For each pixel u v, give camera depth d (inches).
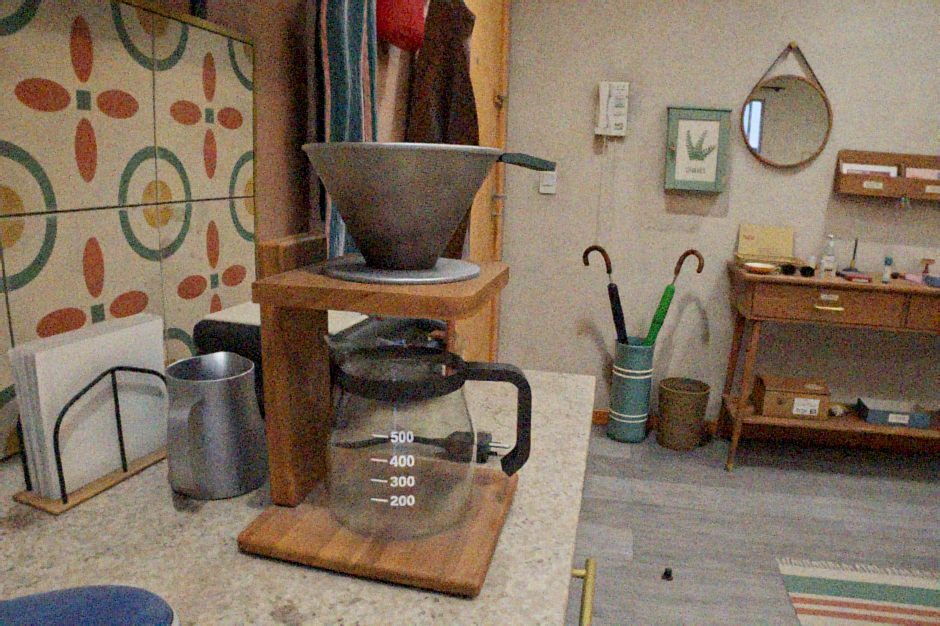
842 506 85.29
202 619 12.78
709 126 98.75
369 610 13.51
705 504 86.64
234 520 16.81
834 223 99.53
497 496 17.72
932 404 101.41
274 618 13.02
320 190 37.39
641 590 67.55
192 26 26.44
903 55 91.76
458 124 54.53
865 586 66.75
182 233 27.48
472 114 53.42
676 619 62.56
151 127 24.73
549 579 14.87
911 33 90.83
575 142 106.64
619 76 102.71
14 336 19.17
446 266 15.75
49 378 16.20
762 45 96.47
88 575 13.85
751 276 89.02
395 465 14.70
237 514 17.13
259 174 34.07
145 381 19.71
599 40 102.18
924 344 99.82
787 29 95.05
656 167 104.46
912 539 76.32
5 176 18.33
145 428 19.90
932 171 93.67
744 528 80.14
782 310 89.71
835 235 99.88
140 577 13.98
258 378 23.52
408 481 14.82
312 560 14.67
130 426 19.26
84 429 17.53
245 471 18.14
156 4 24.01
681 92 100.99
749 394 108.58
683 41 99.18
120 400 18.77
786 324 104.70
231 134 30.41
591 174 107.15
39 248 19.90
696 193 103.83
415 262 14.87
